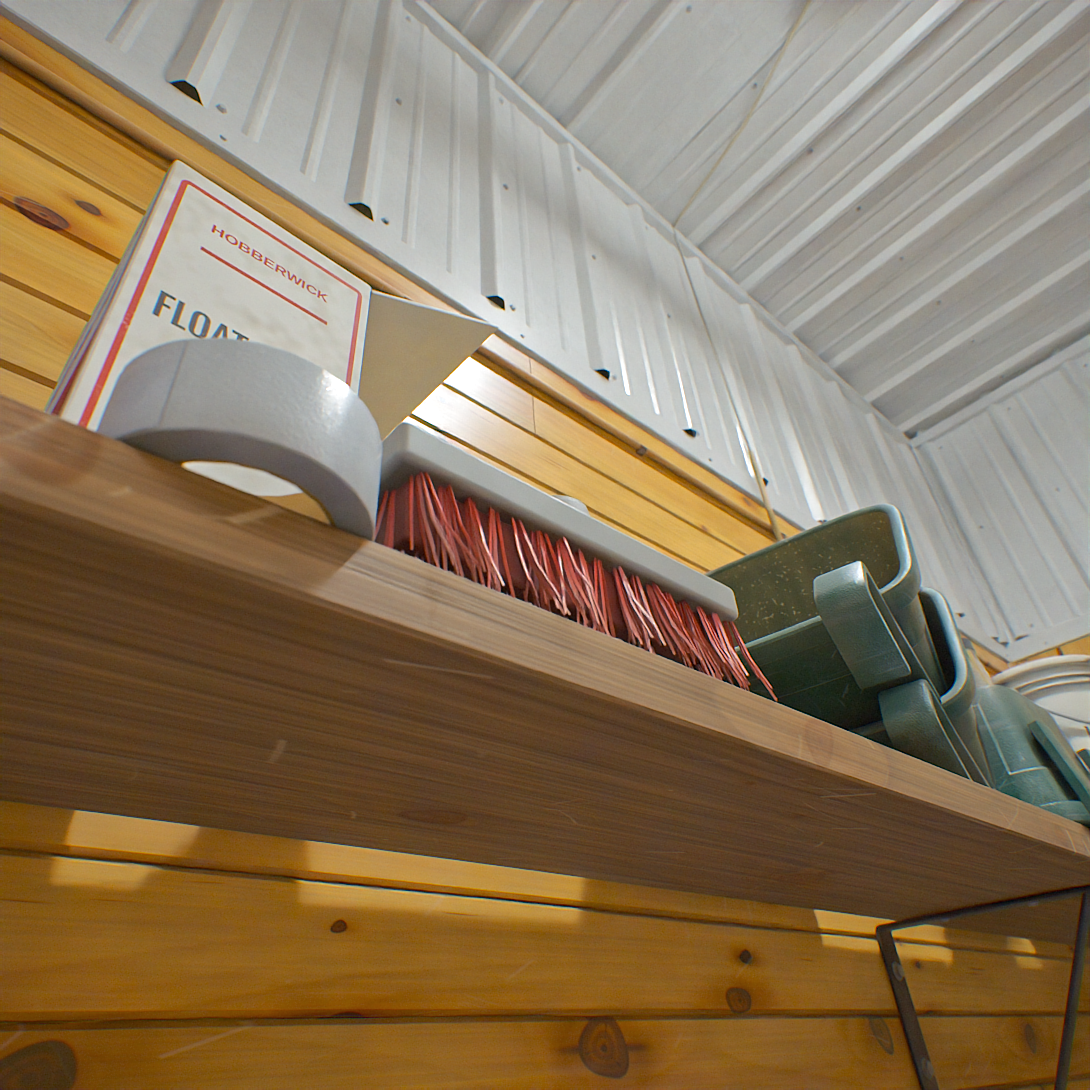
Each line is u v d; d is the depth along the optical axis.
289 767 0.407
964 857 0.702
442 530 0.343
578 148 1.707
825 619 0.613
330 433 0.281
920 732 0.636
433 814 0.492
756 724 0.440
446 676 0.330
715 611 0.494
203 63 0.901
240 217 0.475
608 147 1.770
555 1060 0.604
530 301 1.218
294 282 0.482
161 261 0.411
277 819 0.479
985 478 2.415
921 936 1.087
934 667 0.724
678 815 0.530
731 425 1.577
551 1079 0.594
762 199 1.900
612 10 1.544
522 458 0.991
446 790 0.455
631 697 0.372
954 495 2.460
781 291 2.129
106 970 0.439
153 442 0.256
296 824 0.490
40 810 0.455
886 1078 0.876
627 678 0.377
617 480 1.135
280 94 1.018
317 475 0.274
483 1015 0.592
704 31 1.587
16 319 0.600
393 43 1.308
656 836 0.573
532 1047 0.596
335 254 0.908
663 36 1.589
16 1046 0.399
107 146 0.759
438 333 0.621
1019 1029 1.149
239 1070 0.459
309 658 0.308
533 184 1.481
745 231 1.968
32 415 0.236
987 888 0.842
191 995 0.461
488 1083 0.558
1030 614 2.173
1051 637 2.106
